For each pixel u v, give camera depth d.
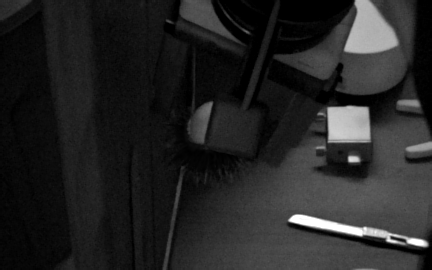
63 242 2.001
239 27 0.414
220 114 0.376
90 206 0.486
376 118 0.946
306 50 0.426
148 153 0.638
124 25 0.484
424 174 0.886
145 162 0.626
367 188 0.878
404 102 0.945
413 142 0.918
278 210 0.866
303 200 0.872
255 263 0.822
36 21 1.604
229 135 0.377
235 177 0.900
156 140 0.678
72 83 0.424
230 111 0.376
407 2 0.156
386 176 0.887
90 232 0.502
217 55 0.461
